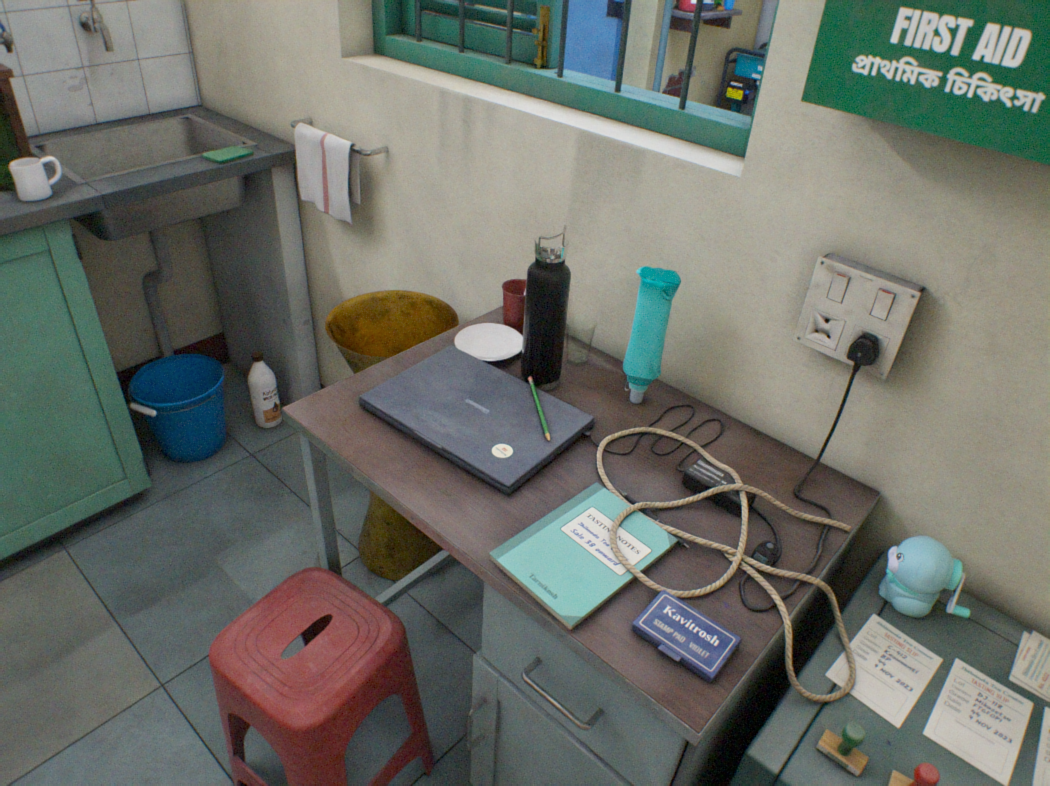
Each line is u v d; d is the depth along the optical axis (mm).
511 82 1413
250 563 1871
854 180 963
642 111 1242
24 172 1442
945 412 1003
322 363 2258
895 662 965
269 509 2032
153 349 2366
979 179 860
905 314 952
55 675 1569
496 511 1036
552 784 1126
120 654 1626
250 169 1765
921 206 918
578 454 1149
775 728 881
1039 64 678
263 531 1964
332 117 1708
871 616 1027
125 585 1785
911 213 930
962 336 947
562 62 1328
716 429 1223
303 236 2025
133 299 2241
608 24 3795
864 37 776
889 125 905
